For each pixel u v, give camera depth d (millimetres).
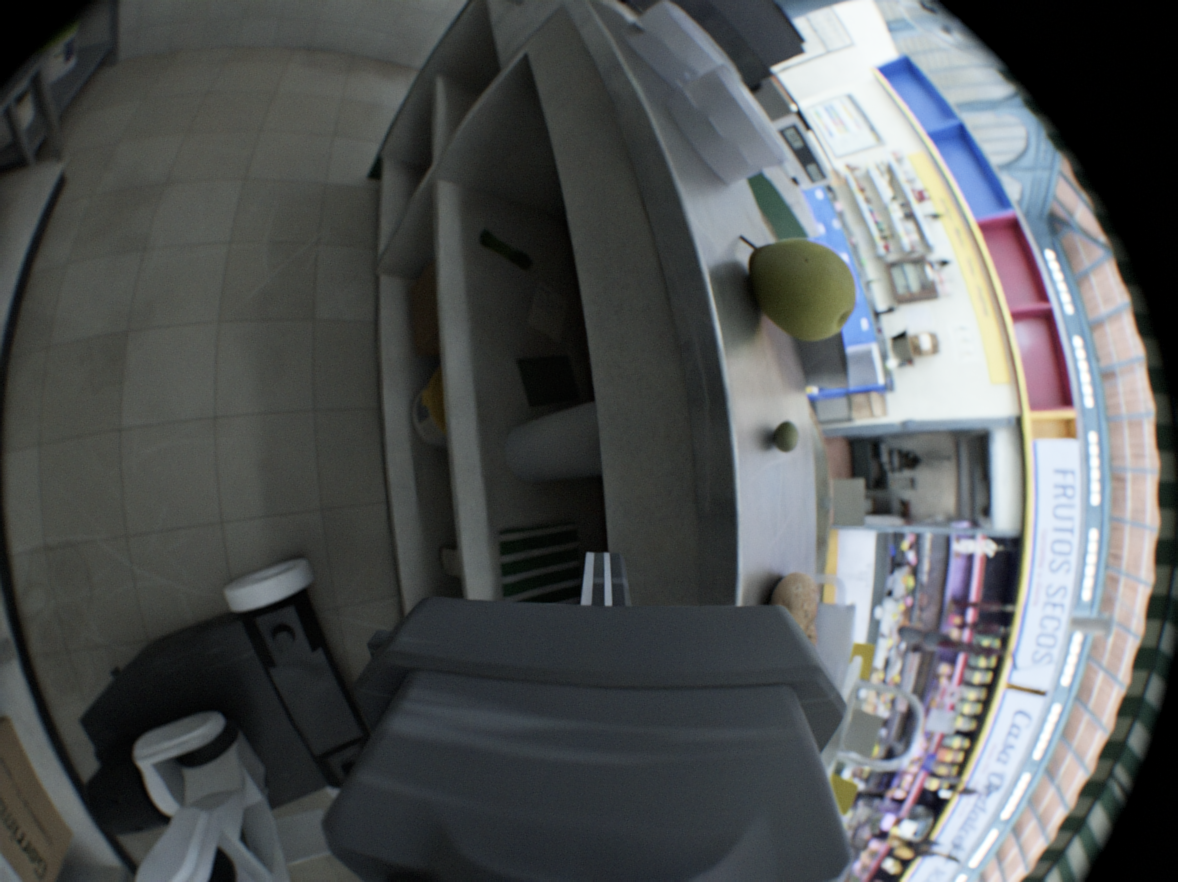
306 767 694
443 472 931
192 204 587
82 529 539
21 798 225
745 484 196
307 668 691
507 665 72
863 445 4508
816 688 58
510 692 68
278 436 812
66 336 459
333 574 898
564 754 54
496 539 599
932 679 2827
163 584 663
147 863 189
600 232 252
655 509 260
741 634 71
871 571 3092
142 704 503
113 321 535
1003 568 1875
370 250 895
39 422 445
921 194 1448
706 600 216
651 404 249
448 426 559
